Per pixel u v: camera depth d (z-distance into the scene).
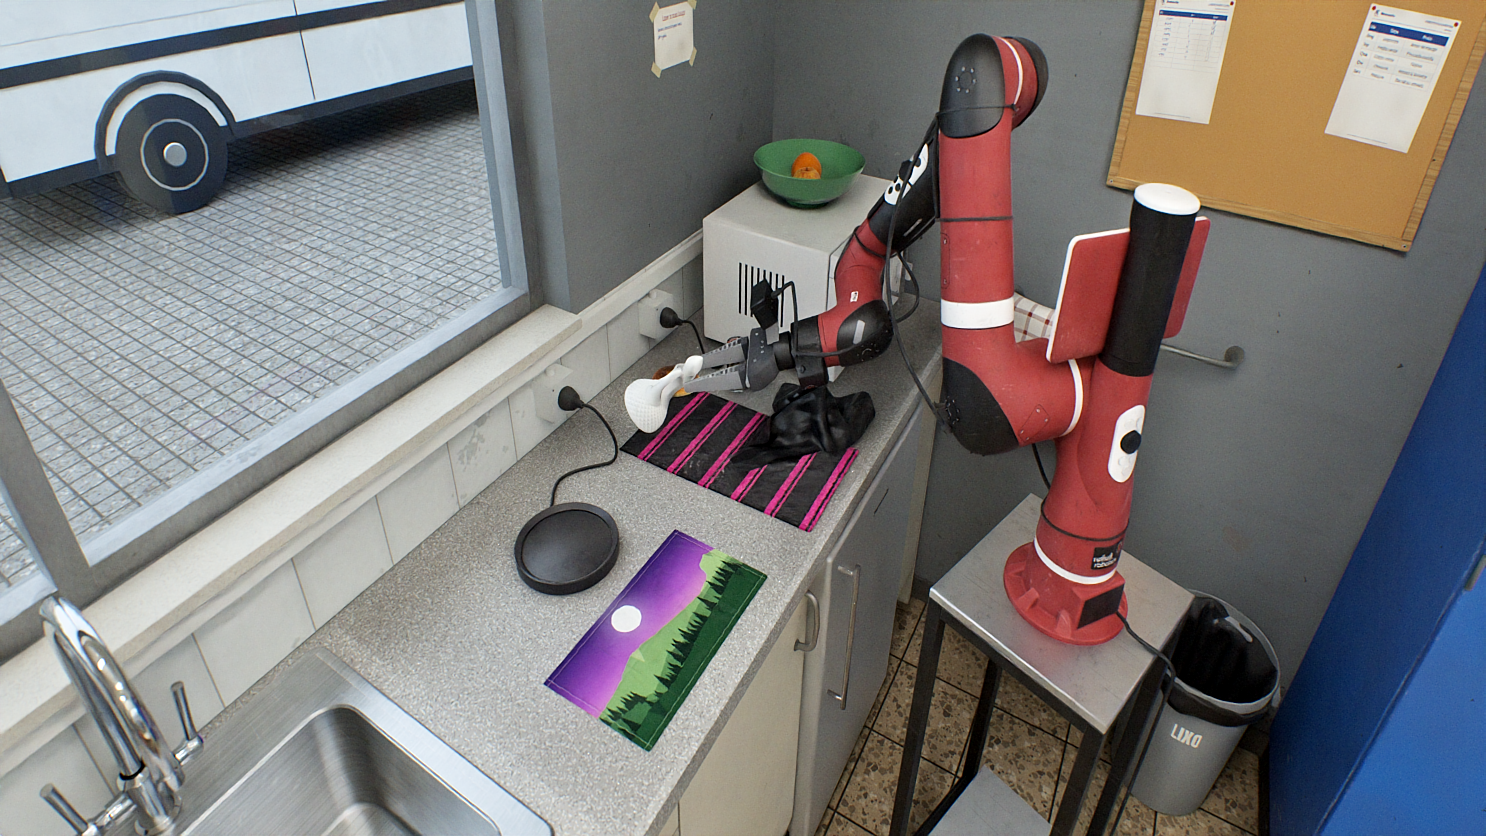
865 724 2.154
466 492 1.409
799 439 1.546
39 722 0.842
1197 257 1.092
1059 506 1.208
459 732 1.052
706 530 1.368
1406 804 1.395
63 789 0.901
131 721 0.707
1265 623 1.931
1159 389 1.856
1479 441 1.273
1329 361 1.634
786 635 1.406
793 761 1.668
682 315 1.943
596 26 1.432
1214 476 1.863
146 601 0.960
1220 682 1.926
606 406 1.662
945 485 2.299
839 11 1.923
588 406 1.484
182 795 0.968
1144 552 2.038
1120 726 2.005
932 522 2.377
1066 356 1.088
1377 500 1.683
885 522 1.734
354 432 1.243
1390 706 1.362
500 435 1.454
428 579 1.270
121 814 0.890
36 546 0.890
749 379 1.341
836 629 1.564
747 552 1.327
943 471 2.284
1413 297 1.507
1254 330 1.693
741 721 1.296
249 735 1.038
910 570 2.391
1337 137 1.470
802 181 1.684
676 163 1.772
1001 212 1.054
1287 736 1.858
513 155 1.425
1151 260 1.003
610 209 1.598
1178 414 1.854
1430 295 1.490
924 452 2.148
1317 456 1.718
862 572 1.649
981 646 1.266
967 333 1.092
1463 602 1.218
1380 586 1.539
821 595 1.457
